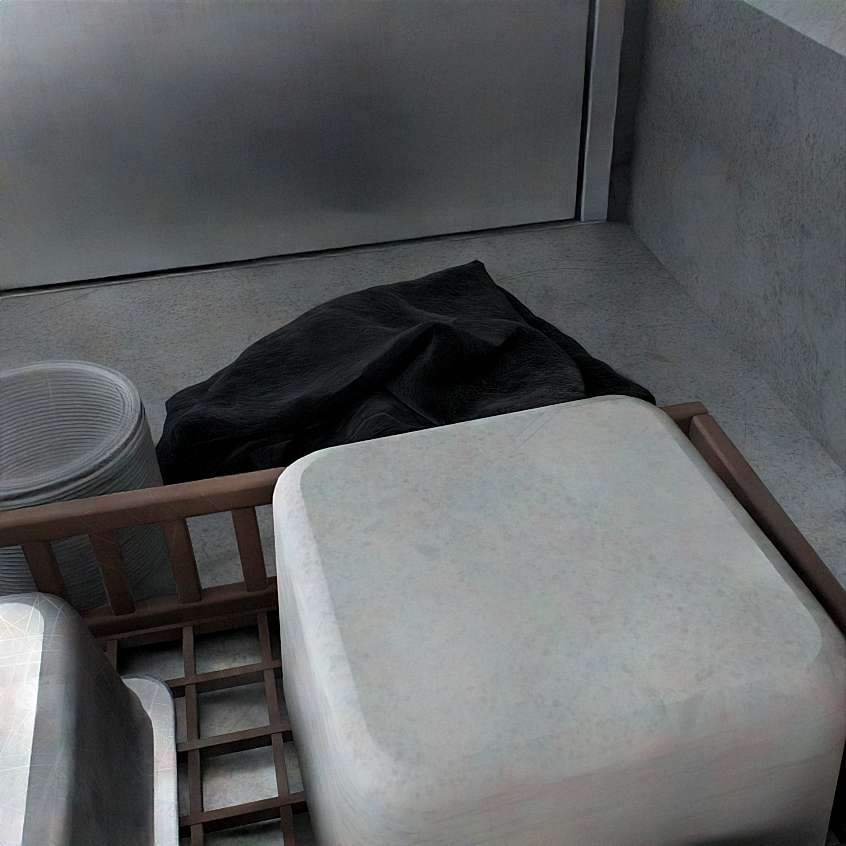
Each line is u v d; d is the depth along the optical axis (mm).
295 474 422
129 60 773
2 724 373
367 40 804
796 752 339
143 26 761
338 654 345
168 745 480
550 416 448
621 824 333
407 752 312
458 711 324
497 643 346
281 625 461
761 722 326
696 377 736
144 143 813
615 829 334
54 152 802
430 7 799
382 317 730
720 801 342
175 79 789
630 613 355
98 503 490
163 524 502
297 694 425
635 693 328
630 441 432
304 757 432
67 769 365
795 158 646
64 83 773
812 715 330
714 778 334
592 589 364
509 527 392
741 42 689
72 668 401
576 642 345
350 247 914
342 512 401
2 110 775
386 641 348
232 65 792
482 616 356
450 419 655
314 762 389
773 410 701
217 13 767
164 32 767
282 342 705
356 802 311
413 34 809
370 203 886
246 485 499
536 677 334
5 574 541
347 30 796
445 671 337
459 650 344
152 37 767
